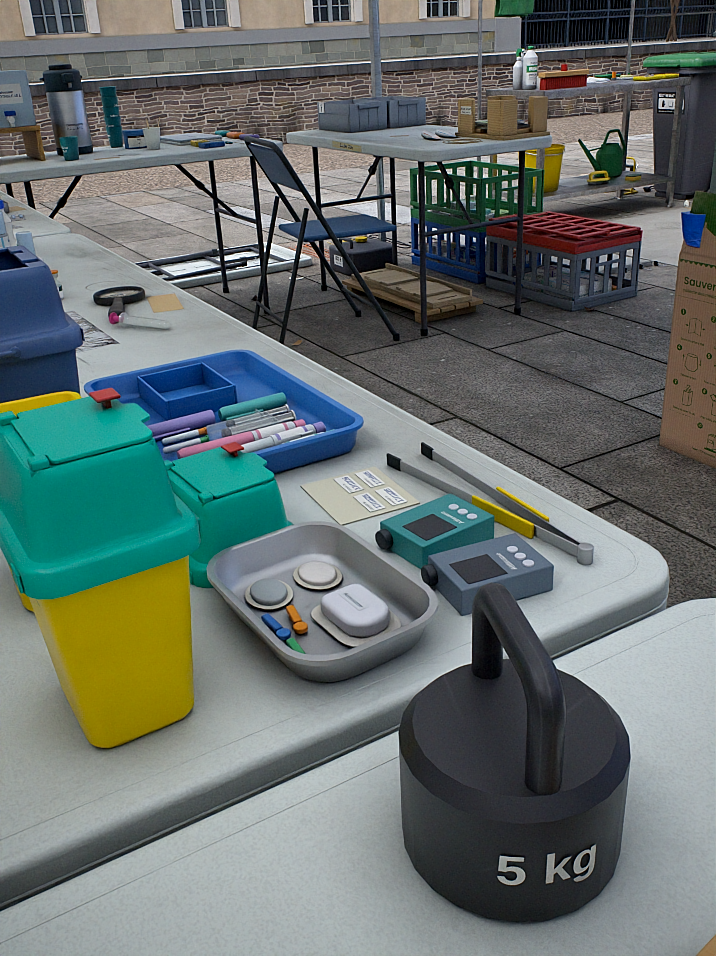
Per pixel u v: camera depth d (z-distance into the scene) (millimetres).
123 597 485
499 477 830
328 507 790
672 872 434
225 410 969
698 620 616
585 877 406
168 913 428
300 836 465
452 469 838
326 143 3882
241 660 601
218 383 1046
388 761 510
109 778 509
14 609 671
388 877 440
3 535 487
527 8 5515
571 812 385
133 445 467
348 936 412
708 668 570
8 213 2408
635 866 438
